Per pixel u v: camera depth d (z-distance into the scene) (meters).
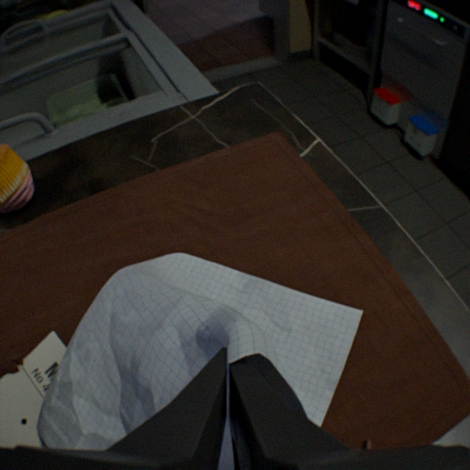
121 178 0.368
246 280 0.285
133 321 0.178
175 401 0.085
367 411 0.217
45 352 0.254
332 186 0.342
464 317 0.250
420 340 0.243
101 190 0.360
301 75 2.252
